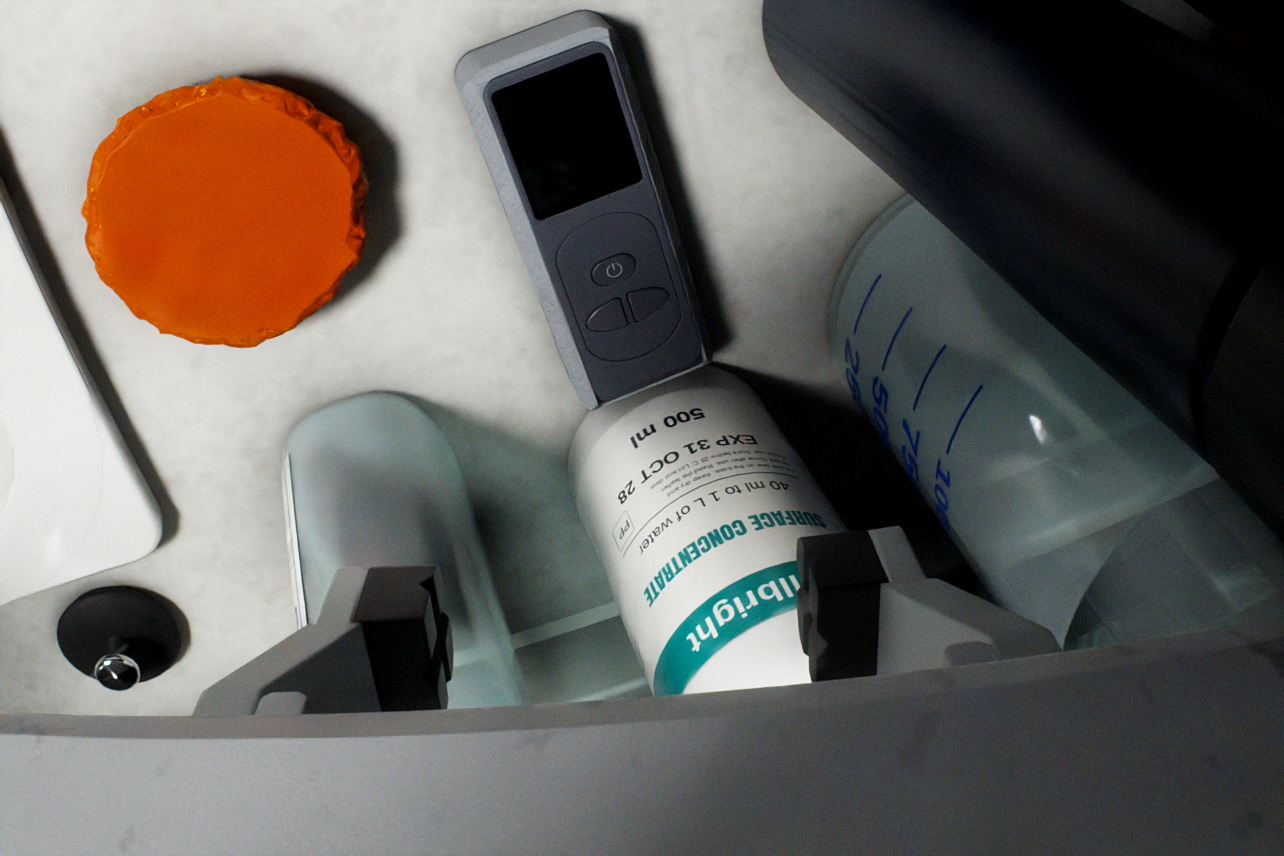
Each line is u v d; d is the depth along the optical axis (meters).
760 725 0.111
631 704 0.117
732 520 0.336
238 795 0.105
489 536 0.426
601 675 0.439
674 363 0.378
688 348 0.376
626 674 0.437
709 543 0.333
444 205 0.349
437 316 0.370
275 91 0.295
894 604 0.148
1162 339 0.196
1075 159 0.214
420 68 0.323
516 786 0.105
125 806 0.103
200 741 0.113
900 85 0.270
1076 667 0.114
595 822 0.100
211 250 0.310
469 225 0.355
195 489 0.380
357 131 0.328
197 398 0.361
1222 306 0.181
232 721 0.117
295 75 0.313
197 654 0.420
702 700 0.116
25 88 0.290
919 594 0.146
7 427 0.333
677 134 0.357
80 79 0.294
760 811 0.100
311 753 0.111
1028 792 0.098
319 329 0.361
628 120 0.326
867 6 0.286
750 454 0.361
